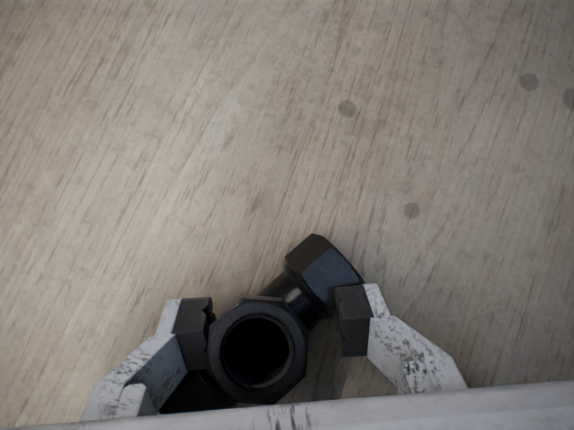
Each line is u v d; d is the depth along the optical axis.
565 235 0.161
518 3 0.174
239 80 0.166
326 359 0.152
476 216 0.161
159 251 0.156
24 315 0.151
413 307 0.155
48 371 0.148
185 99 0.164
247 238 0.157
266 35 0.169
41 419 0.146
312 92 0.166
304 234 0.158
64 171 0.159
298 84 0.166
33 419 0.146
